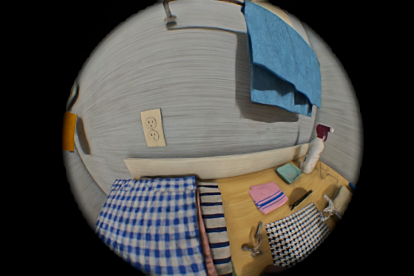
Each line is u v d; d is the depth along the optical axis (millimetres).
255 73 120
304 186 161
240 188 220
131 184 115
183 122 209
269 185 209
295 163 296
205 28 96
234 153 275
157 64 130
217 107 208
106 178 231
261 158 259
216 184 200
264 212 128
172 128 210
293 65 73
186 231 68
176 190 135
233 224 120
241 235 93
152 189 122
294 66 74
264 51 66
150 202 96
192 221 85
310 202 98
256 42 61
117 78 104
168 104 183
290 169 260
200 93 187
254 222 116
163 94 170
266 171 280
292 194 155
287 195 159
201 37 113
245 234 93
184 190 140
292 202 130
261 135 266
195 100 192
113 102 131
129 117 169
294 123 275
